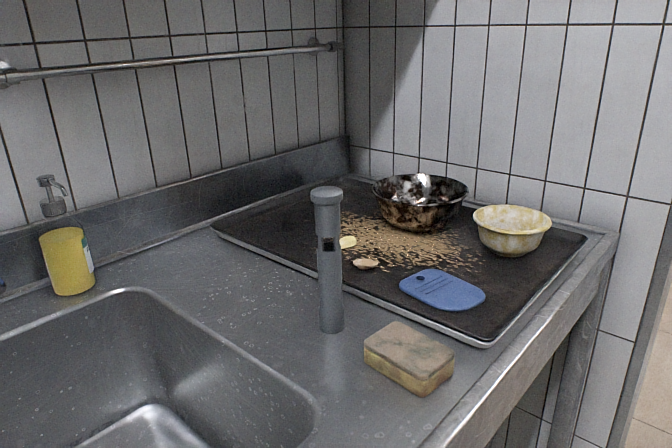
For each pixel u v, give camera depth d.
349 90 1.268
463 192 0.934
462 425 0.494
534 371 0.708
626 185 0.896
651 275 0.915
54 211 0.720
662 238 0.884
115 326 0.794
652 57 0.806
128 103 0.859
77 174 0.823
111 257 0.875
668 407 1.641
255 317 0.695
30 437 0.730
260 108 1.085
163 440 0.806
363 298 0.724
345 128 1.329
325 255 0.610
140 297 0.786
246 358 0.616
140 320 0.806
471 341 0.607
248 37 1.015
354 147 1.319
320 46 1.085
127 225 0.887
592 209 0.951
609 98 0.870
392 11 1.110
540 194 1.012
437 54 1.069
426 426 0.500
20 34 0.711
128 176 0.893
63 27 0.752
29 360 0.702
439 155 1.147
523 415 1.220
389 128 1.220
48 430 0.749
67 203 0.822
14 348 0.682
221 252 0.896
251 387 0.630
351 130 1.307
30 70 0.678
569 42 0.885
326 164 1.259
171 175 0.959
